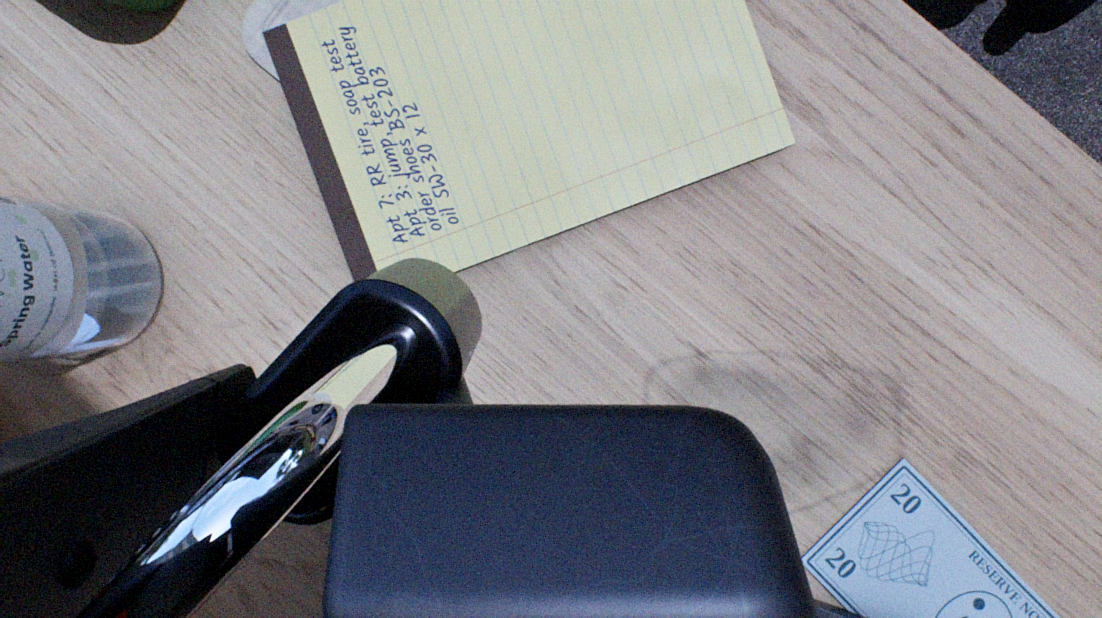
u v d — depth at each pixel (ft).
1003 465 0.990
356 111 0.954
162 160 0.991
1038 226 0.983
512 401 0.994
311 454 0.225
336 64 0.953
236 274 0.993
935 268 0.985
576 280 0.990
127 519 0.319
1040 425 0.988
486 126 0.953
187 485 0.375
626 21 0.949
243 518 0.204
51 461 0.265
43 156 0.992
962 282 0.985
